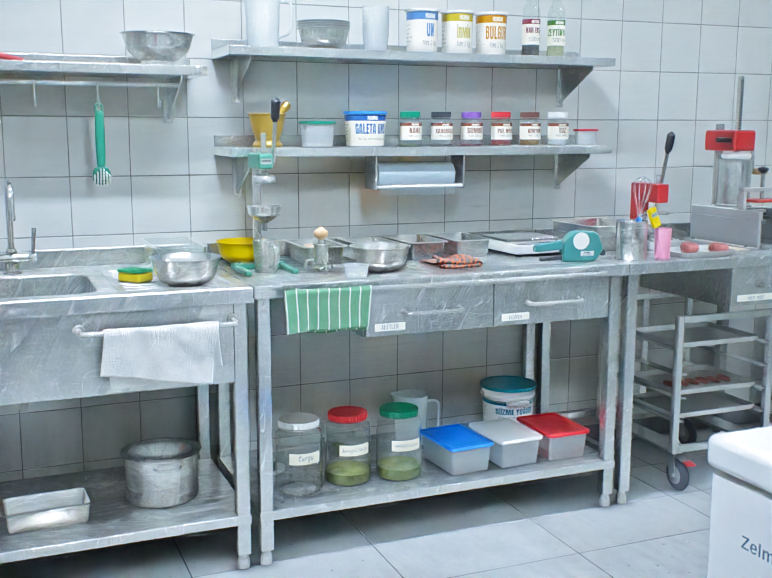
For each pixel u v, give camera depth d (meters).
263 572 3.057
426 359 3.926
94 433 3.461
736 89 4.315
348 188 3.688
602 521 3.461
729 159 4.091
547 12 3.899
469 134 3.626
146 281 3.034
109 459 3.496
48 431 3.399
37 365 2.741
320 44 3.342
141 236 3.420
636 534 3.352
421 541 3.287
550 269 3.309
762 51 4.337
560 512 3.539
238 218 3.543
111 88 3.308
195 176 3.461
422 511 3.543
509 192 3.956
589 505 3.606
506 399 3.782
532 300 3.333
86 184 3.323
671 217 4.285
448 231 3.877
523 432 3.544
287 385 3.713
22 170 3.240
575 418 4.250
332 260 3.272
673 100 4.196
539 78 3.931
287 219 3.614
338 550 3.216
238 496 3.027
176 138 3.415
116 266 3.337
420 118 3.759
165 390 3.535
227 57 3.333
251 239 3.503
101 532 2.916
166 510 3.082
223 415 3.554
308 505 3.123
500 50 3.603
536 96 3.938
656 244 3.546
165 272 2.899
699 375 4.023
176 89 3.221
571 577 3.031
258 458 3.055
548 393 4.086
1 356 2.701
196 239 3.496
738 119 3.995
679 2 4.132
